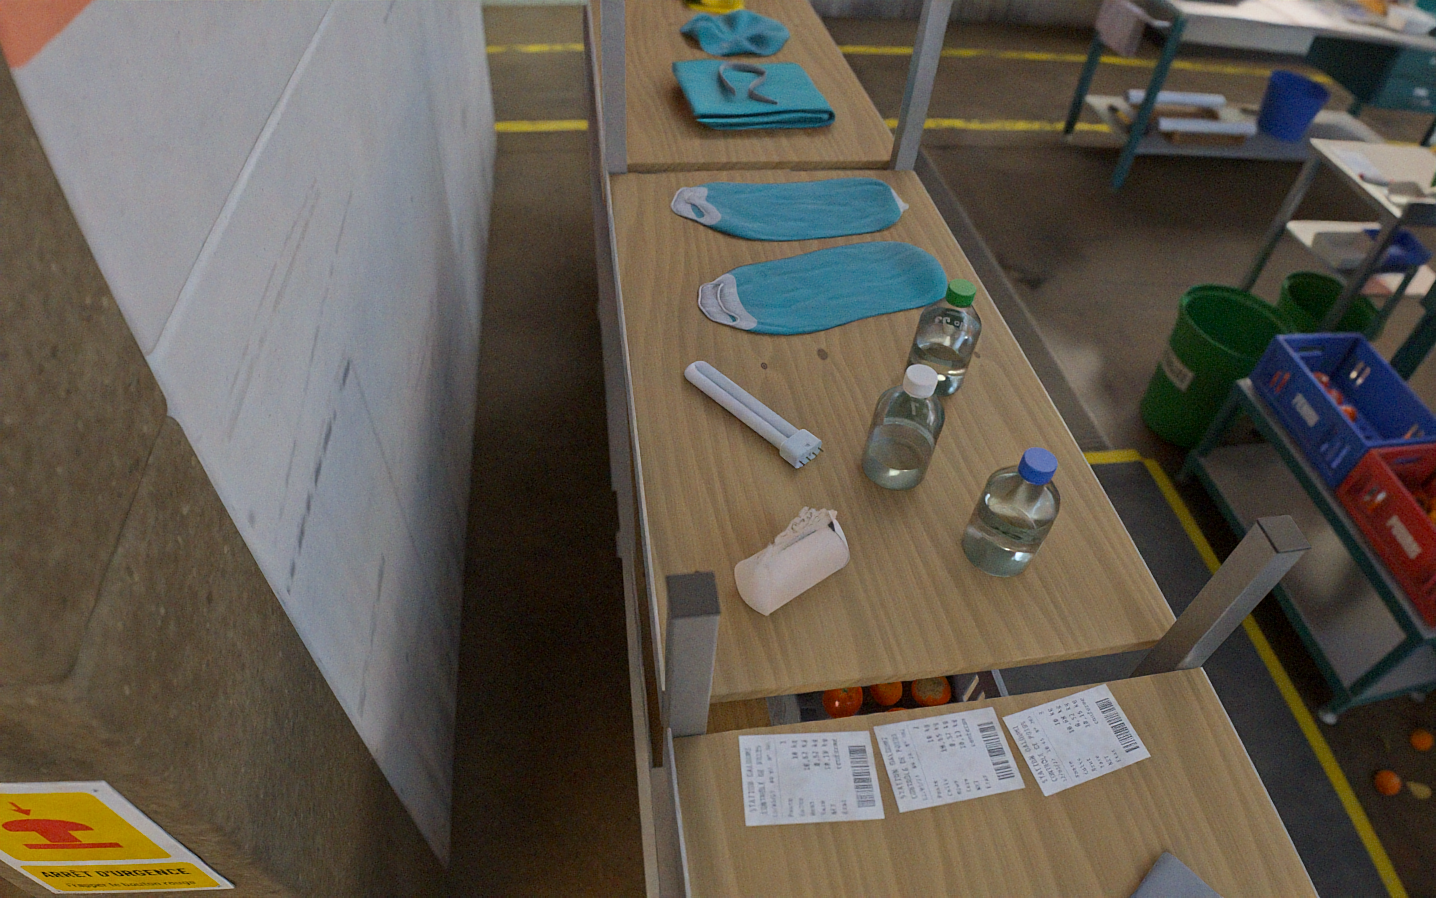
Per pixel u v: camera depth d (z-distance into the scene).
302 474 0.995
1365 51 3.529
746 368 1.103
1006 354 1.161
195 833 0.697
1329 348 2.174
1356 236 2.440
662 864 0.787
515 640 2.003
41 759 0.568
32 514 0.481
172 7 0.684
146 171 0.644
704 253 1.279
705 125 1.569
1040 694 0.805
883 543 0.919
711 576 0.630
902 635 0.841
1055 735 0.775
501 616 2.045
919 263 1.263
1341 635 2.018
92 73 0.559
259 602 0.836
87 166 0.556
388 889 1.190
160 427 0.659
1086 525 0.957
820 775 0.736
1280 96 3.718
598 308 2.889
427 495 1.731
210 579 0.729
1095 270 3.286
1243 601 0.744
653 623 0.829
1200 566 2.288
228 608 0.761
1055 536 0.943
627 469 1.445
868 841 0.700
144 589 0.612
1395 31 3.316
